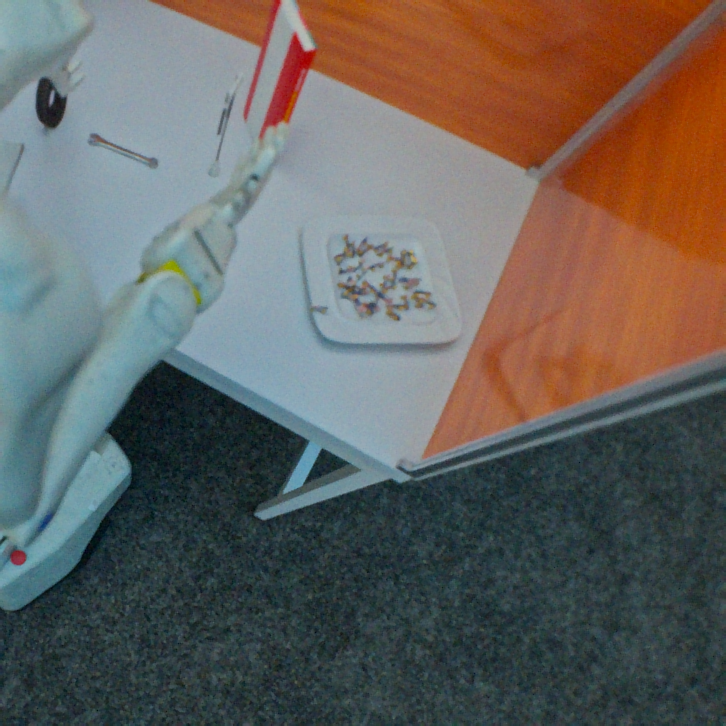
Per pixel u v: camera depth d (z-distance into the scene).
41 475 0.343
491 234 0.814
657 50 0.621
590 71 0.683
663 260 0.447
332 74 0.891
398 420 0.729
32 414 0.245
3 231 0.195
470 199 0.832
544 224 0.738
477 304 0.780
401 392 0.740
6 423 0.236
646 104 0.622
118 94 0.881
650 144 0.566
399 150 0.856
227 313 0.770
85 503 1.050
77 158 0.843
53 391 0.254
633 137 0.613
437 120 0.863
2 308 0.202
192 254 0.462
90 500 1.052
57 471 0.449
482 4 0.687
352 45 0.831
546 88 0.732
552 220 0.719
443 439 0.683
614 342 0.456
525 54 0.710
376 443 0.720
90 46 0.912
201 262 0.471
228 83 0.891
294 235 0.808
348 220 0.788
